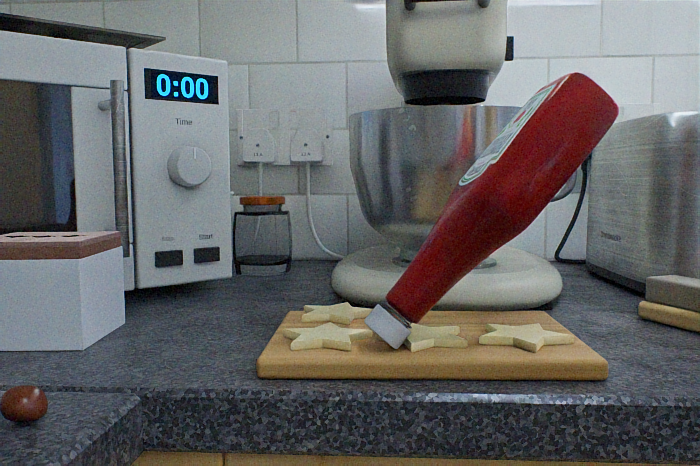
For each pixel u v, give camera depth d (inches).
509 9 36.98
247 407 14.98
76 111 23.69
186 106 26.54
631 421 14.35
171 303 25.69
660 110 36.85
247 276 32.71
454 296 22.75
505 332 17.25
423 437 14.73
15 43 22.22
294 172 38.69
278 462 15.86
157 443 15.21
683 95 36.69
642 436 14.36
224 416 15.04
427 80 24.62
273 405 14.93
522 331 17.35
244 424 15.02
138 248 25.58
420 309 15.97
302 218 38.89
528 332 17.23
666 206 24.63
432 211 23.21
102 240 20.21
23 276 18.45
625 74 36.82
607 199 29.71
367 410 14.77
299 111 37.98
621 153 28.18
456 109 22.34
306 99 38.26
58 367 16.99
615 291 27.71
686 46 36.45
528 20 36.95
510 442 14.59
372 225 25.77
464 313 20.82
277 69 38.23
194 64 26.66
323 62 38.06
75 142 23.74
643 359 17.37
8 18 23.64
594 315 22.93
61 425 12.97
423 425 14.71
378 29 37.61
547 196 15.26
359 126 24.58
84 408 13.92
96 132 24.21
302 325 19.27
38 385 15.51
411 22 23.52
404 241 25.04
